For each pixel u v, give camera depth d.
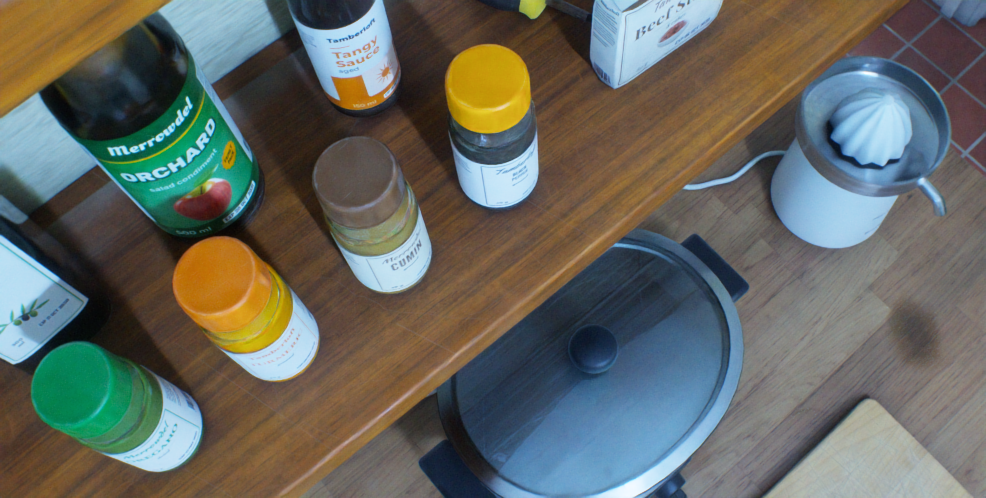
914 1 2.246
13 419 0.443
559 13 0.528
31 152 0.463
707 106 0.496
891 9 0.528
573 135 0.493
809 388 0.943
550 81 0.509
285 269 0.469
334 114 0.508
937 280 0.984
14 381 0.452
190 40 0.486
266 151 0.501
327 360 0.447
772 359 0.959
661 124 0.493
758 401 0.941
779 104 0.509
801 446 0.918
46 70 0.148
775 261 1.006
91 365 0.346
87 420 0.337
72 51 0.149
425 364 0.443
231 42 0.510
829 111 0.901
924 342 0.955
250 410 0.439
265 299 0.370
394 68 0.484
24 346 0.415
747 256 1.011
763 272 1.001
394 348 0.448
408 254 0.421
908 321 0.966
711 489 0.906
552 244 0.466
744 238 1.020
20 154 0.459
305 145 0.501
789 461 0.912
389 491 0.925
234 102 0.516
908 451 0.890
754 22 0.518
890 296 0.980
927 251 0.999
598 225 0.469
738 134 0.495
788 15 0.519
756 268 1.004
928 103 0.886
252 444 0.431
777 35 0.513
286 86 0.518
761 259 1.008
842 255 1.004
